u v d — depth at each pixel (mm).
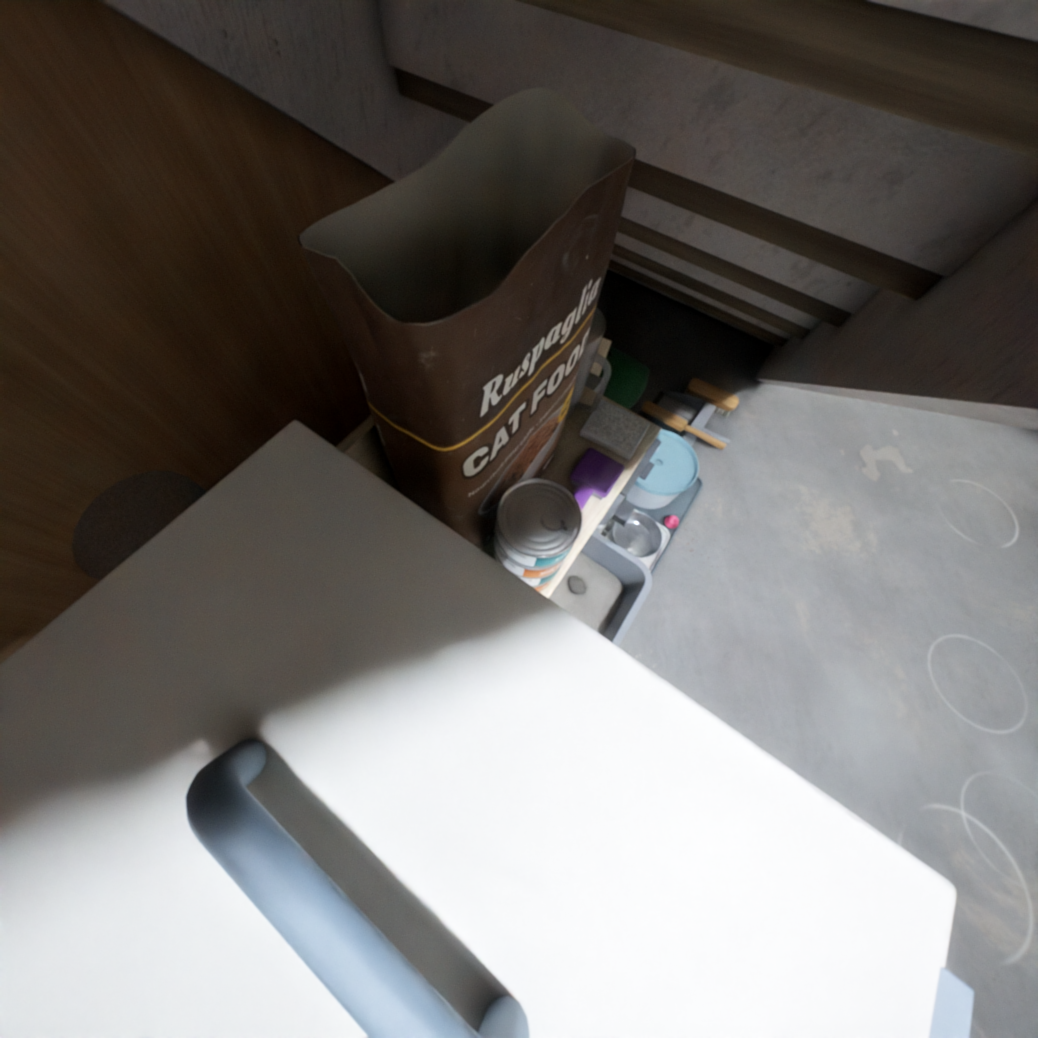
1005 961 786
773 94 406
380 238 258
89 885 164
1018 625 1072
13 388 501
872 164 401
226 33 456
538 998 154
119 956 155
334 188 691
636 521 1152
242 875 130
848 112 387
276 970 155
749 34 243
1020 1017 753
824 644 1037
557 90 511
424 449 301
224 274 625
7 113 391
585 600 1024
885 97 230
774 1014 154
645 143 497
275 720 191
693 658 1013
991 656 1036
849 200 429
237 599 215
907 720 965
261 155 579
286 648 205
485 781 183
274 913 126
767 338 1276
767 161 444
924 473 1273
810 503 1214
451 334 205
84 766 181
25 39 378
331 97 577
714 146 461
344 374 951
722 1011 154
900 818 881
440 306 342
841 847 176
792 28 232
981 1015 753
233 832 134
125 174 479
